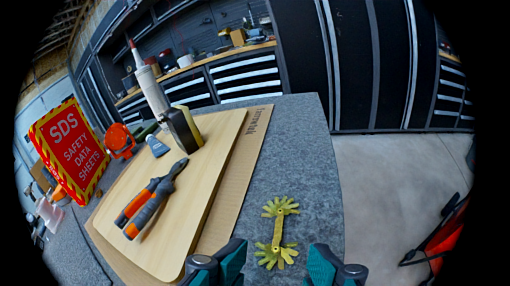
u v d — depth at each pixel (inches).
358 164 42.60
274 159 10.60
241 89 53.34
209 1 49.45
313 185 8.09
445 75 18.74
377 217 27.74
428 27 13.78
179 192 9.49
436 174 24.32
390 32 24.42
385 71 33.17
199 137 12.73
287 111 15.35
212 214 8.22
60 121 10.02
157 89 15.17
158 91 15.33
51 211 8.67
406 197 26.78
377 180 35.49
